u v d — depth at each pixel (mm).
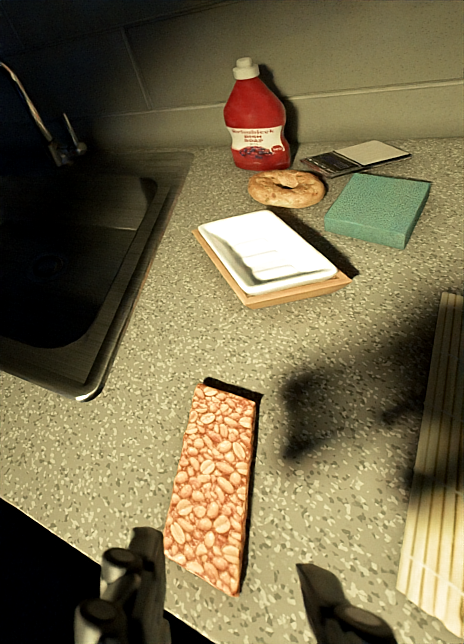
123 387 331
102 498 265
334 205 421
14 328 611
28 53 718
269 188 485
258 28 517
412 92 491
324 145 576
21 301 662
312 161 523
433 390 259
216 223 431
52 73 727
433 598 184
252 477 251
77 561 781
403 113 513
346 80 515
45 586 762
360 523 219
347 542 214
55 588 755
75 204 785
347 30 475
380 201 406
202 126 663
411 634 182
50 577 772
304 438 262
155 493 259
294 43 511
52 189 789
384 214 389
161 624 137
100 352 366
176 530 230
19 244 823
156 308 397
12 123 888
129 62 639
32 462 299
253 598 206
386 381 278
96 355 365
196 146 699
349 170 484
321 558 211
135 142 757
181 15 550
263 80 563
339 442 254
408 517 211
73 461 291
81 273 681
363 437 253
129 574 128
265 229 422
